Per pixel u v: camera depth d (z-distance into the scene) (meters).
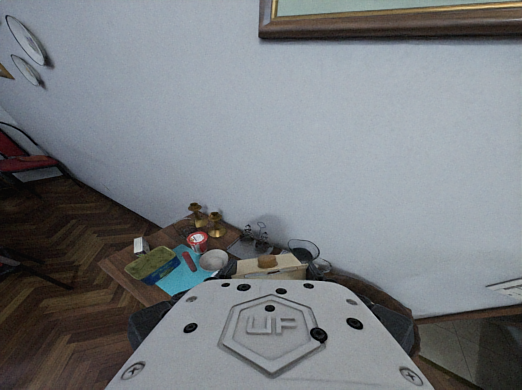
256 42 0.304
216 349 0.053
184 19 0.337
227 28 0.311
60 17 0.497
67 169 2.040
